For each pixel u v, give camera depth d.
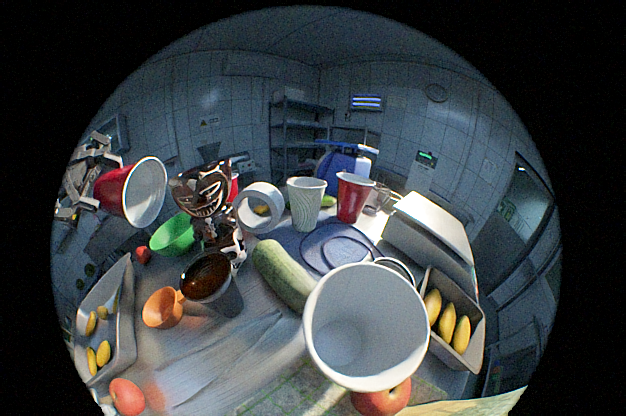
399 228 0.255
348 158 0.350
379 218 0.388
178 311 0.145
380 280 0.106
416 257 0.249
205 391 0.092
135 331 0.106
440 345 0.101
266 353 0.148
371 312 0.129
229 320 0.173
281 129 1.659
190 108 0.603
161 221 1.250
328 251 0.276
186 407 0.062
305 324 0.070
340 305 0.139
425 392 0.085
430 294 0.177
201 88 0.464
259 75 0.700
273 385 0.116
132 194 0.089
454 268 0.178
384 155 1.524
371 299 0.122
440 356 0.111
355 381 0.058
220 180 0.135
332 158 0.391
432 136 0.816
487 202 0.631
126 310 0.102
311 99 1.437
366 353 0.120
